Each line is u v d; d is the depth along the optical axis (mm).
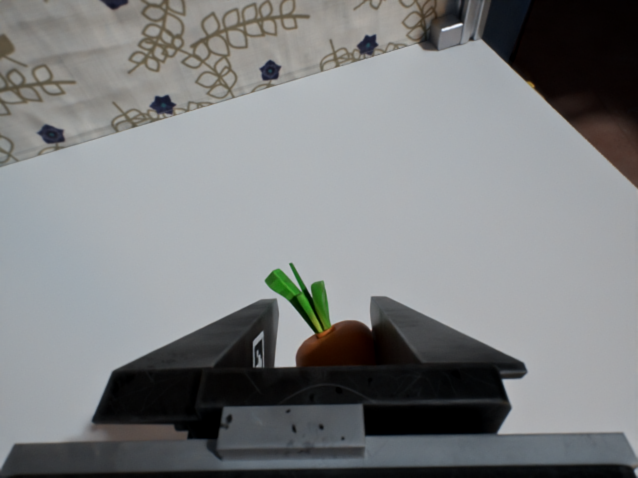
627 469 63
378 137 437
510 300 327
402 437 67
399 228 373
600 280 329
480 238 360
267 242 377
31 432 305
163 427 298
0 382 328
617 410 278
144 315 348
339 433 63
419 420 70
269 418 65
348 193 400
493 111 443
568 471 62
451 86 471
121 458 66
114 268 377
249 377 70
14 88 407
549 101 1640
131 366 80
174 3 395
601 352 299
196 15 410
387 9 473
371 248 364
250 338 114
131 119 474
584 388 287
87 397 315
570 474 62
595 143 1501
